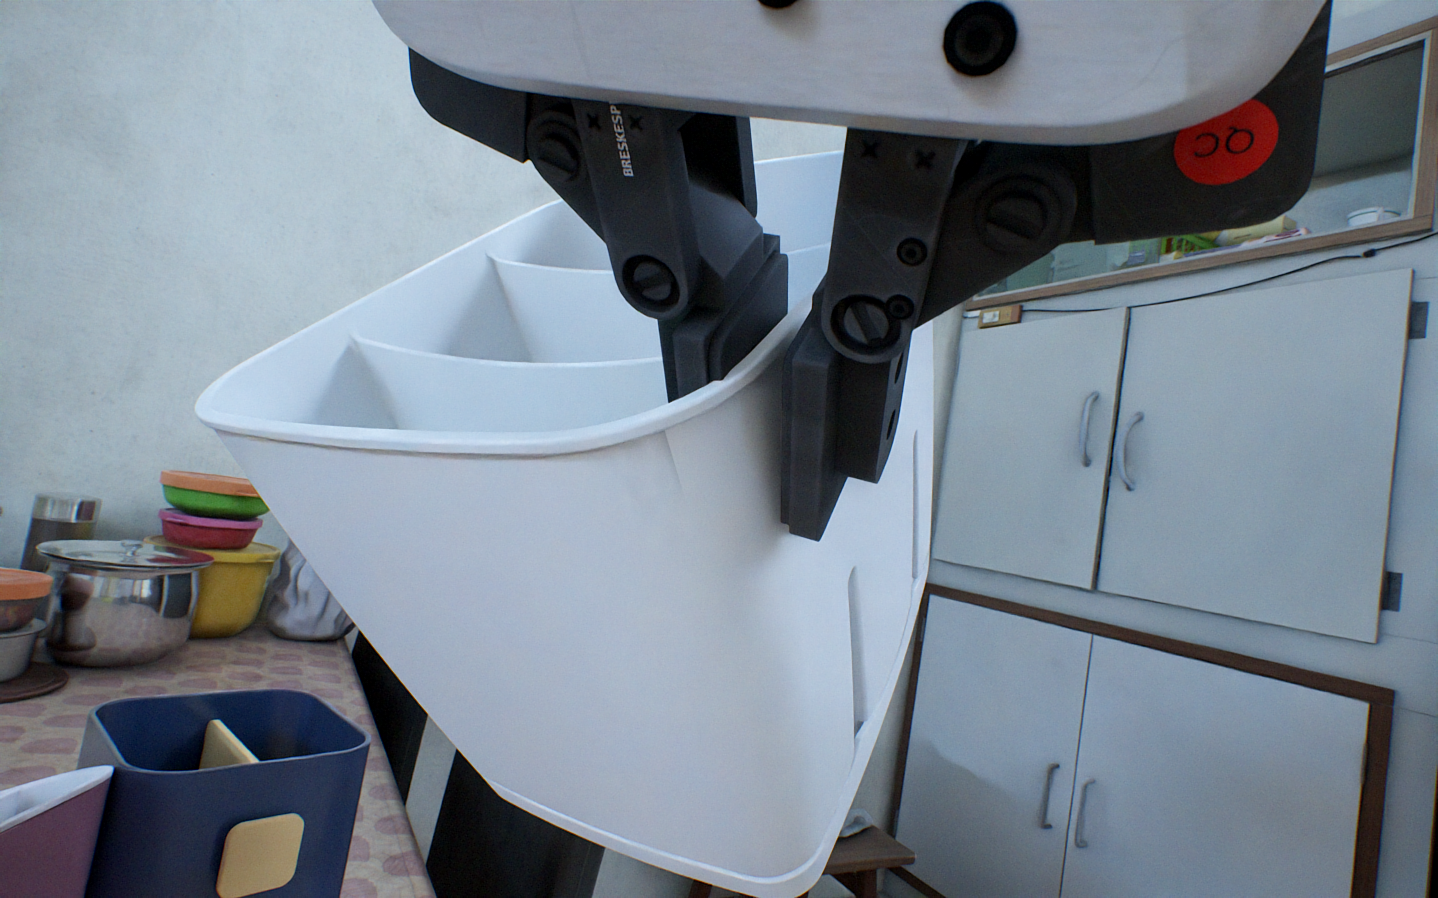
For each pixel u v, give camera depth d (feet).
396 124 4.592
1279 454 4.621
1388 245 4.384
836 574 0.534
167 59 4.019
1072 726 5.440
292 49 4.308
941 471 6.989
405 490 0.437
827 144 6.255
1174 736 4.851
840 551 0.535
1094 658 5.389
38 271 3.776
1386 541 4.130
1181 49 0.197
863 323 0.327
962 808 6.102
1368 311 4.362
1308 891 4.138
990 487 6.392
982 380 6.677
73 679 2.819
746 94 0.253
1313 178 6.068
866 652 0.640
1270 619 4.510
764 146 5.941
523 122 0.355
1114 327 5.645
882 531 0.631
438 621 0.526
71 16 3.818
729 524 0.407
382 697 3.568
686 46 0.248
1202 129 0.246
